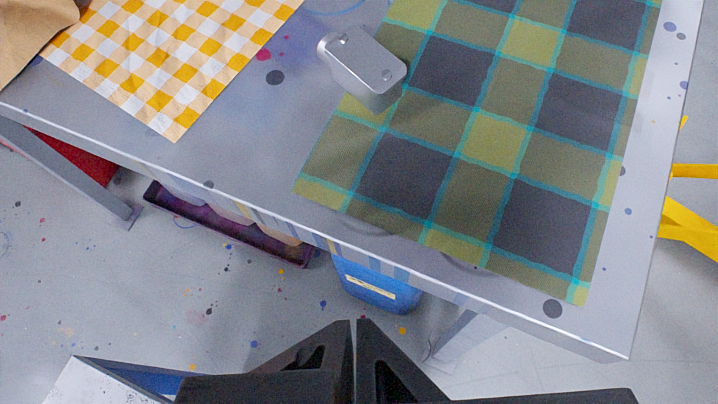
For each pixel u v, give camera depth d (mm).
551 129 357
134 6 423
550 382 1103
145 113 377
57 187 1356
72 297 1228
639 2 402
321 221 337
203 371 1144
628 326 301
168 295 1220
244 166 357
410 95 374
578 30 392
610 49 384
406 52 390
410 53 390
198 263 1250
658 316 1150
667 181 338
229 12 415
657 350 1119
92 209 1324
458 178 344
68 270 1257
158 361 1157
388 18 405
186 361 1155
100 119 379
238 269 1239
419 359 1135
